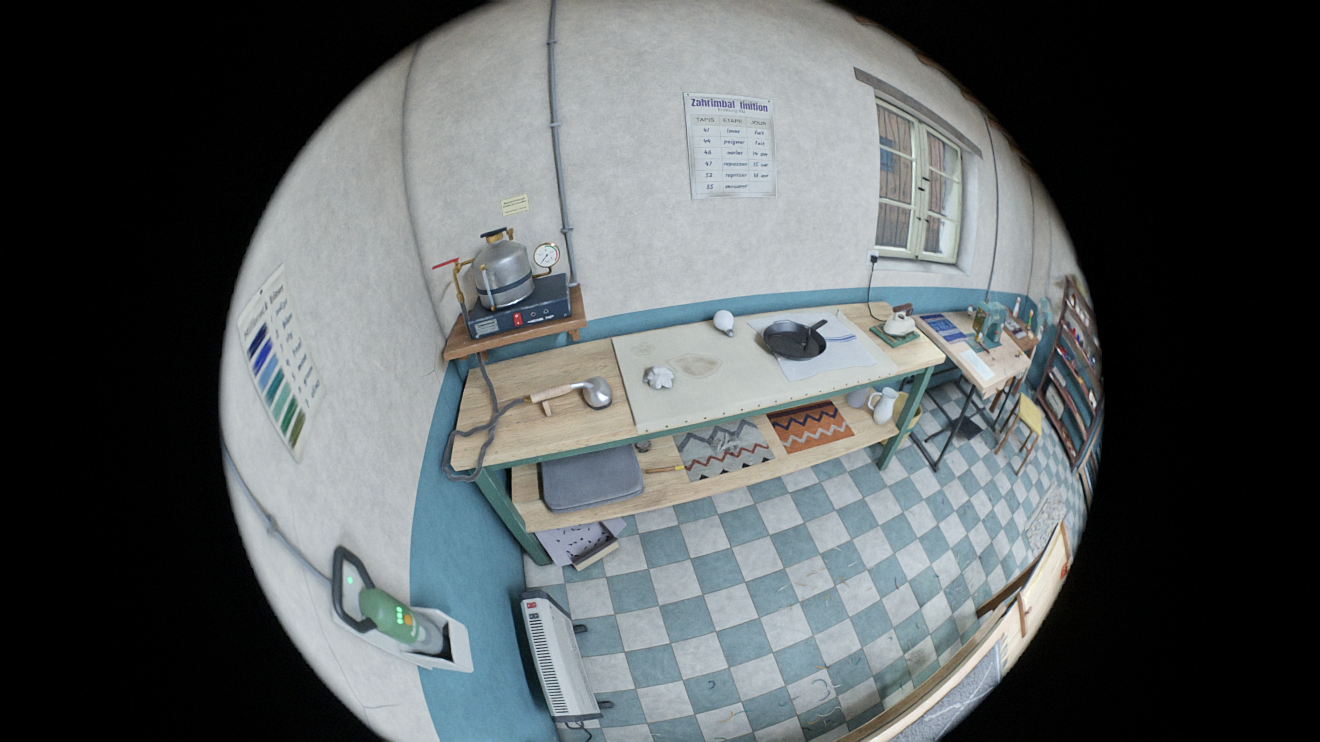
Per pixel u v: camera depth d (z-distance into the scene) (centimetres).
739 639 133.7
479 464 102.8
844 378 123.3
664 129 99.1
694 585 156.6
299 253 32.6
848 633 125.5
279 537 21.0
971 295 186.6
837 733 80.8
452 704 48.4
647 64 77.7
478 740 44.2
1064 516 102.7
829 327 147.9
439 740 29.3
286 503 27.7
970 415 216.5
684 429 126.3
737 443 173.3
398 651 42.1
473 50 49.9
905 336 141.6
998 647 35.3
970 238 158.0
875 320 155.5
